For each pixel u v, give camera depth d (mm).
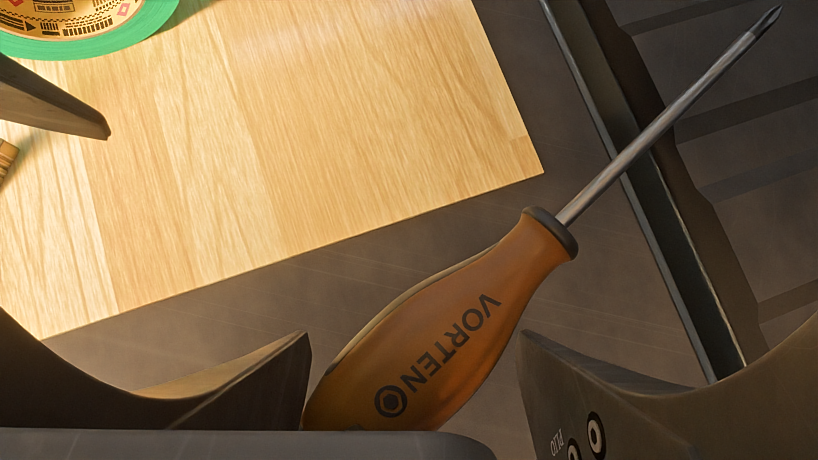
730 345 320
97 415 57
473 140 295
